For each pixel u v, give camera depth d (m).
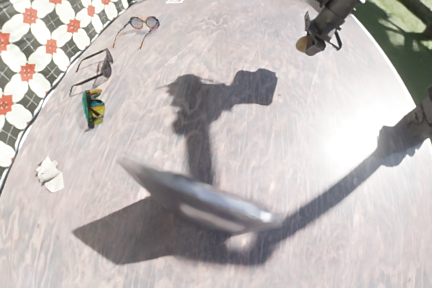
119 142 0.346
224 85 0.412
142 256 0.245
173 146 0.339
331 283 0.206
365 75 0.441
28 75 0.359
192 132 0.352
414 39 2.455
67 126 0.374
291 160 0.317
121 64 0.474
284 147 0.330
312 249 0.239
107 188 0.300
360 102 0.385
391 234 0.227
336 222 0.256
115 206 0.284
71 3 0.406
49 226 0.258
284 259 0.236
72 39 0.479
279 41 0.509
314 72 0.436
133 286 0.220
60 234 0.253
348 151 0.320
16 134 0.350
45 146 0.348
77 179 0.308
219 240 0.257
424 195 0.249
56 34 0.413
